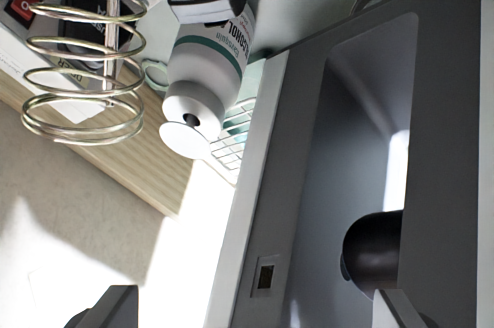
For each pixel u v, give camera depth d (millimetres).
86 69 351
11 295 433
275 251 311
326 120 350
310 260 313
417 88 287
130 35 367
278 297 292
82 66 349
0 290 427
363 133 386
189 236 587
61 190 480
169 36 477
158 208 550
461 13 288
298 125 350
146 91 547
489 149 236
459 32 283
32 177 461
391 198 405
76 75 354
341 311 330
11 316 430
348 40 353
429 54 292
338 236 340
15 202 446
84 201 495
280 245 310
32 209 457
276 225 321
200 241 598
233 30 392
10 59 346
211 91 373
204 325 325
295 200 318
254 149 371
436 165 255
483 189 229
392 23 331
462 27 283
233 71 387
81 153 491
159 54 503
